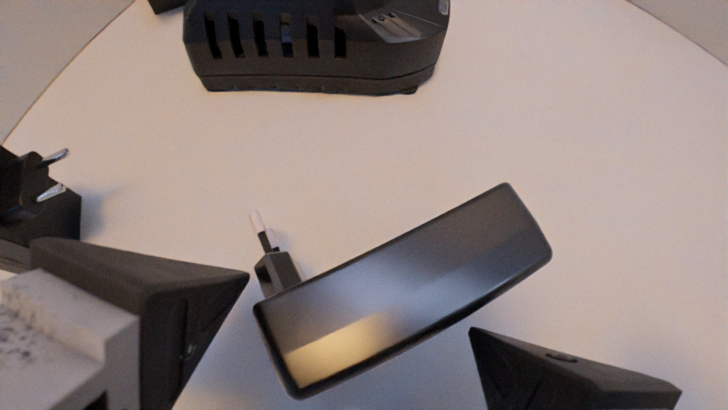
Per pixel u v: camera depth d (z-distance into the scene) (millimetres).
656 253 141
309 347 75
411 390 121
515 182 156
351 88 169
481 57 189
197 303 60
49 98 185
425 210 151
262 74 163
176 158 162
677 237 144
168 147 164
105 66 194
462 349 127
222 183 156
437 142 164
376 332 76
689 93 190
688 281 134
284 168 159
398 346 75
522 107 175
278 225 148
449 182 156
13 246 98
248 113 172
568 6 220
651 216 149
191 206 151
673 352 120
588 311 131
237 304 134
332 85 168
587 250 142
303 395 71
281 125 168
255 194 154
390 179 157
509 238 85
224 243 144
